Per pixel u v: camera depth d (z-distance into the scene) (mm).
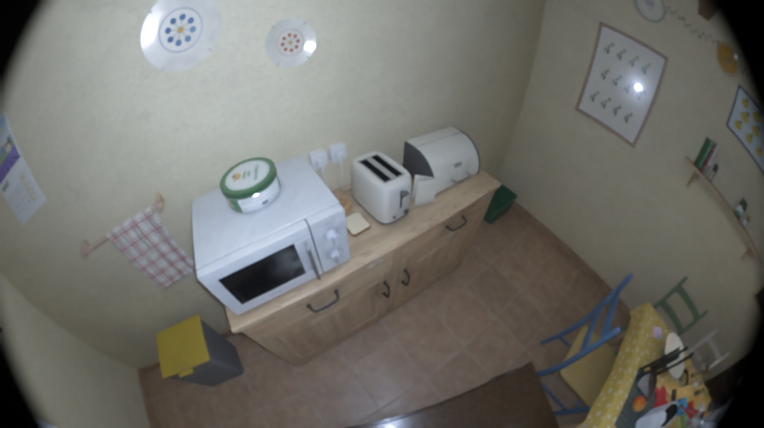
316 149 971
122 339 778
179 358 824
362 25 721
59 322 397
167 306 917
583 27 950
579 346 905
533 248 1930
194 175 709
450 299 1636
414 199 1114
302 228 639
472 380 1225
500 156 2064
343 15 660
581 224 1651
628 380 491
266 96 712
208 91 579
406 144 1134
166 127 550
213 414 966
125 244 567
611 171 1262
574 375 801
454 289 1690
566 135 1508
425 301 1631
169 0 311
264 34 570
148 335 909
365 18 706
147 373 1014
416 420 775
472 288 1690
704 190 548
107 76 316
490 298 1625
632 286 1266
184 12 369
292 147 899
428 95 1125
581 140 1407
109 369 668
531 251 1908
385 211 944
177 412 894
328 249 761
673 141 714
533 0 1009
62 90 203
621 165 1168
